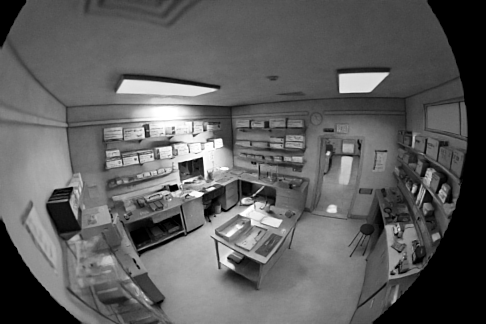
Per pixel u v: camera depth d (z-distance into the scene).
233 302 1.136
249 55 0.982
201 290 1.372
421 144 0.774
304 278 1.364
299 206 2.946
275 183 3.532
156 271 1.642
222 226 1.937
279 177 3.886
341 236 2.042
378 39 0.422
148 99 2.410
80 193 1.213
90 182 1.929
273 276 1.584
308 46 0.764
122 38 0.545
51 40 0.242
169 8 0.422
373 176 2.191
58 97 1.016
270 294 1.212
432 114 0.588
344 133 2.702
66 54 0.428
